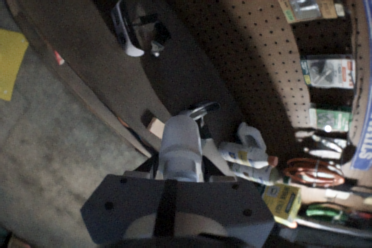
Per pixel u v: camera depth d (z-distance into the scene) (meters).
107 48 0.265
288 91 0.348
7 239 0.479
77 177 0.961
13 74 0.627
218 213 0.088
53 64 0.479
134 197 0.098
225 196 0.105
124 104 0.296
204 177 0.170
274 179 0.408
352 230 0.354
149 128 0.326
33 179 0.747
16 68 0.636
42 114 0.802
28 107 0.733
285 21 0.225
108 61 0.269
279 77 0.336
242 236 0.079
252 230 0.078
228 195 0.106
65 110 0.905
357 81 0.192
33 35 0.399
